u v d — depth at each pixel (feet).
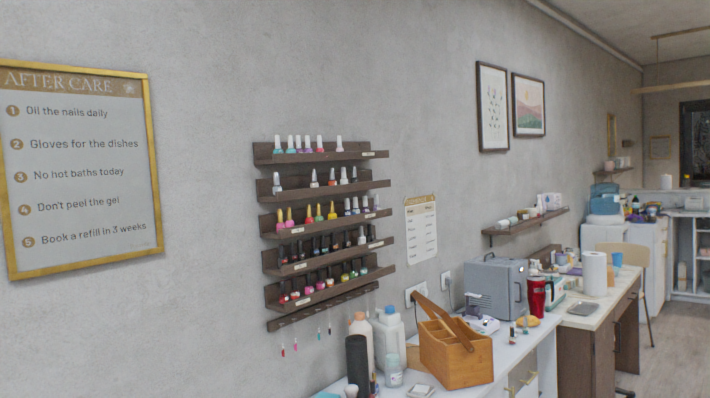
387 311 5.613
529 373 6.349
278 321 4.848
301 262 4.702
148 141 3.779
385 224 6.337
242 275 4.551
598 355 7.398
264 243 4.755
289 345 5.023
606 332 7.807
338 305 5.620
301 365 5.160
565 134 12.509
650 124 21.183
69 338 3.394
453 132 7.777
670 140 20.710
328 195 5.475
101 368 3.563
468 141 8.194
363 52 5.954
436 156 7.359
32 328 3.218
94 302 3.522
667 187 16.231
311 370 5.279
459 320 5.964
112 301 3.622
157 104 3.888
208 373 4.271
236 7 4.479
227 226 4.417
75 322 3.424
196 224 4.169
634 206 14.992
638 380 10.337
